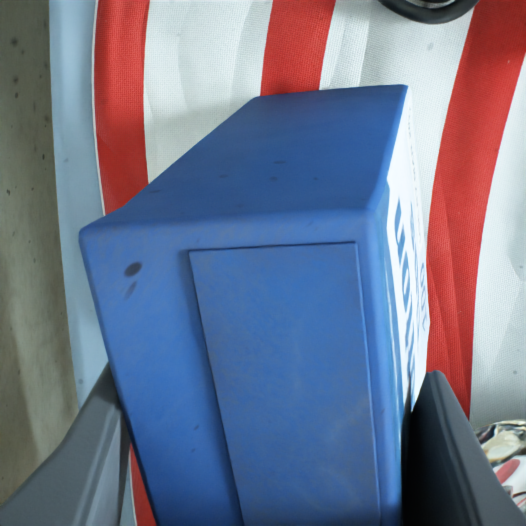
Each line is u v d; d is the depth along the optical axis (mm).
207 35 185
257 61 185
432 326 204
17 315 394
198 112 193
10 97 359
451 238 193
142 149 201
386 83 181
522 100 175
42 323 425
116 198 208
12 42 352
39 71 385
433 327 204
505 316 198
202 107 193
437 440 117
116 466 112
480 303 198
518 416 209
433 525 113
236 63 186
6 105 357
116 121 199
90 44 193
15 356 396
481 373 206
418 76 178
